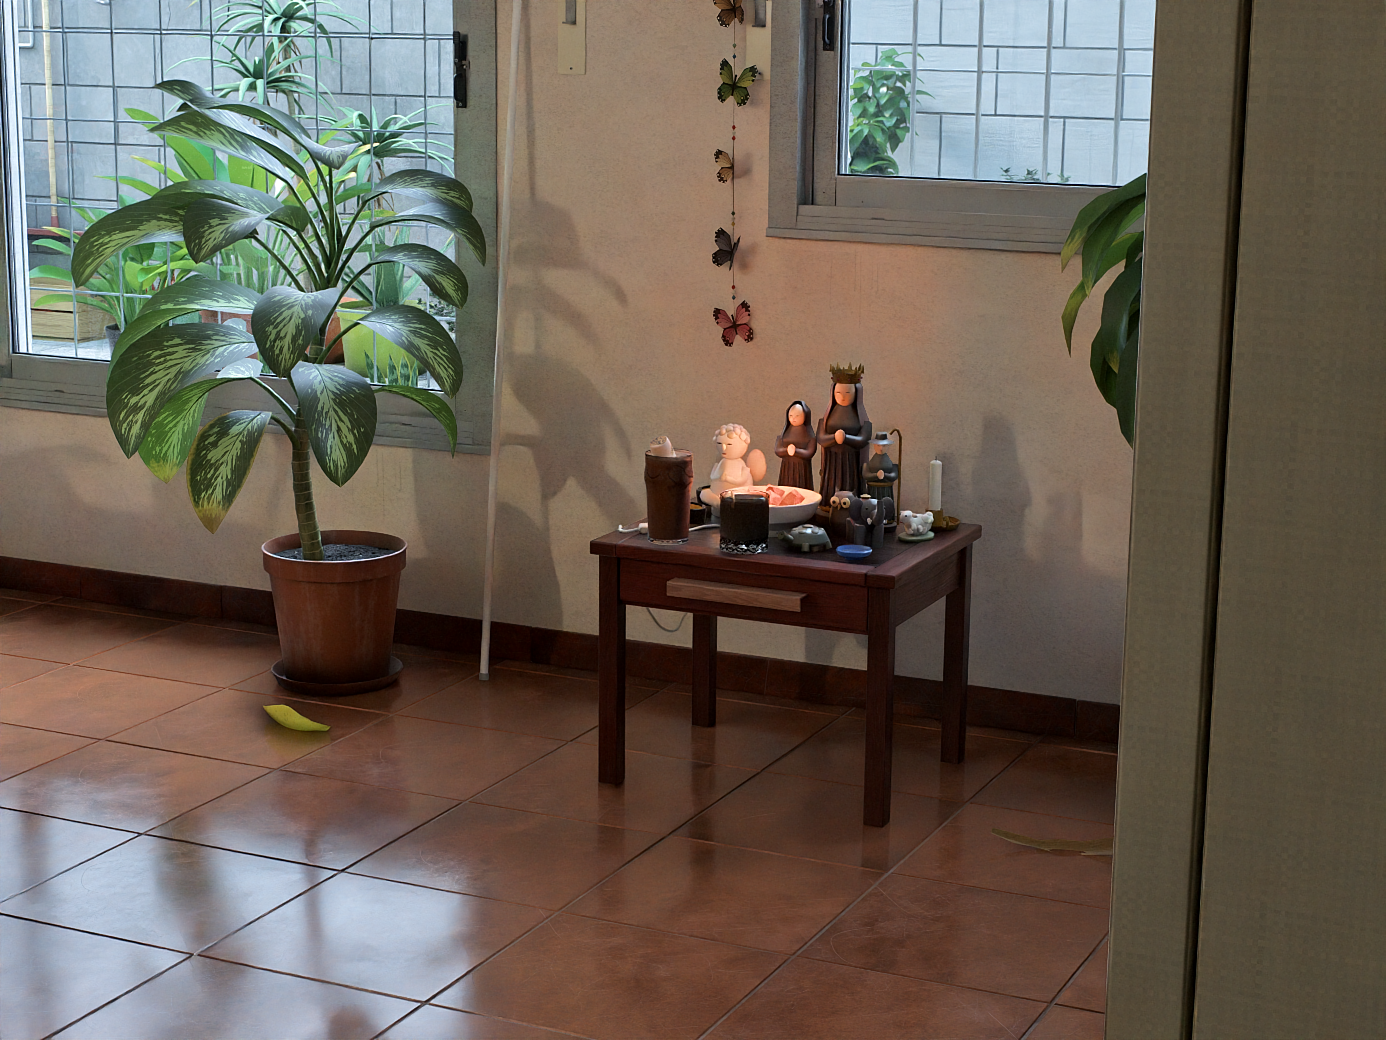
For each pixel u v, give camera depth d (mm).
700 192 4686
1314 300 492
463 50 4851
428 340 4583
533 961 3489
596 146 4761
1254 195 493
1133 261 3816
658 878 3820
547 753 4439
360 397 4451
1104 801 4206
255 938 3562
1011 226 4438
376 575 4740
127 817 4072
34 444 5492
